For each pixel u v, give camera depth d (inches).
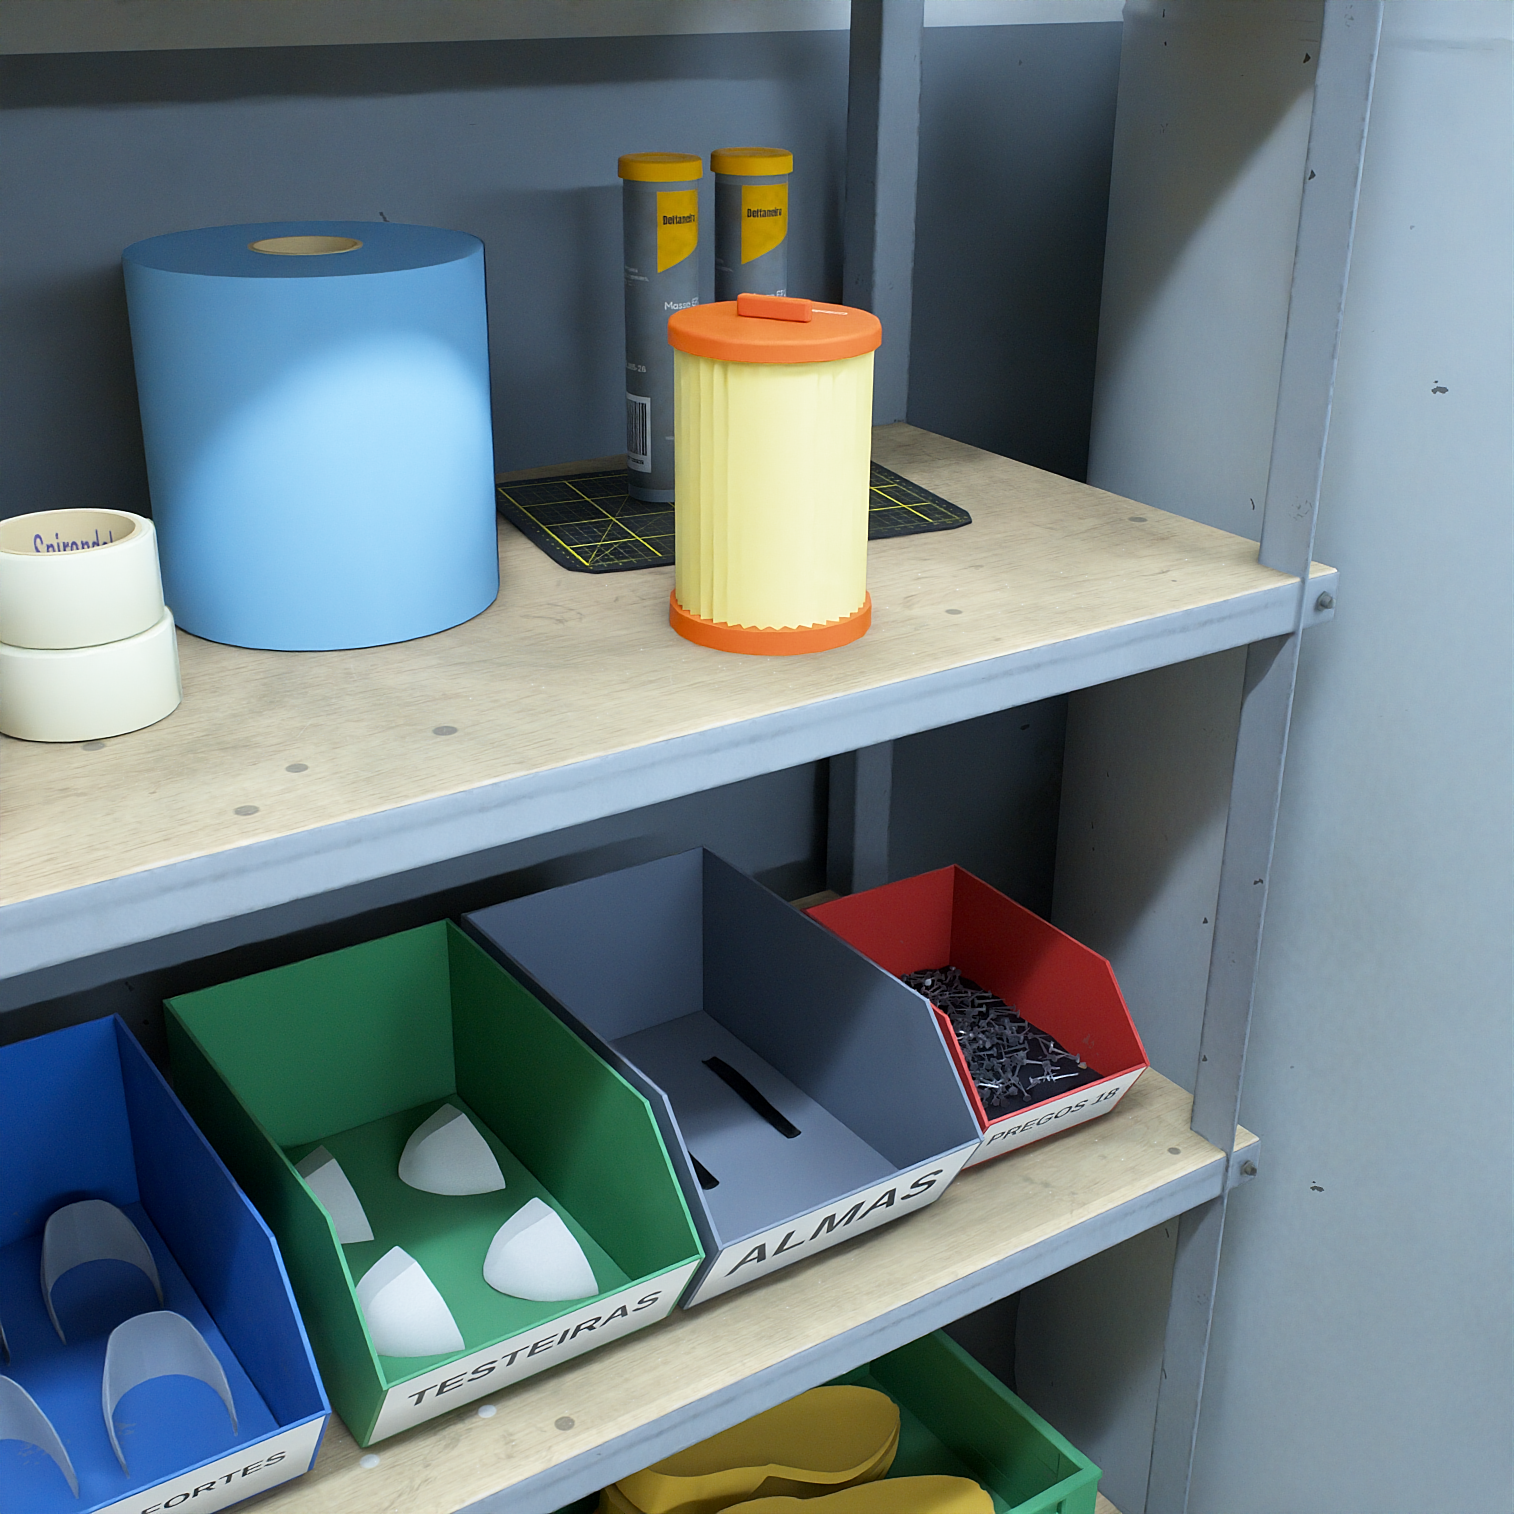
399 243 43.54
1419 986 54.87
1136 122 54.74
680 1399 46.02
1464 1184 57.07
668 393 52.38
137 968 57.45
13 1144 49.69
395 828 35.91
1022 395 69.53
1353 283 48.97
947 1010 59.59
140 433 52.08
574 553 49.30
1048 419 70.64
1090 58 66.04
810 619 43.06
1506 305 47.41
